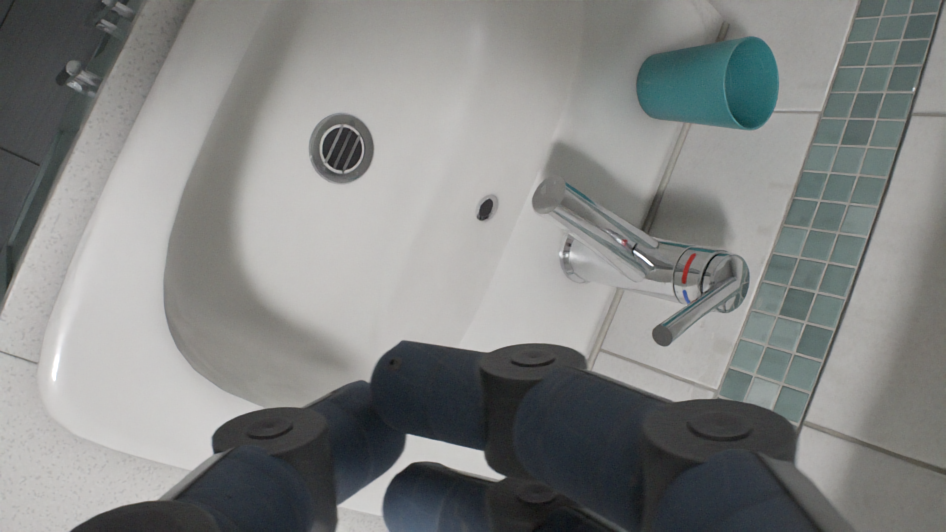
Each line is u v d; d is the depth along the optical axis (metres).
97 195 0.429
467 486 0.120
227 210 0.580
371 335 0.644
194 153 0.437
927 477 0.432
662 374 0.622
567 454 0.093
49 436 0.435
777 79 0.577
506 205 0.601
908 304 0.482
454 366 0.113
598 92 0.603
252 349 0.584
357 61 0.621
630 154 0.635
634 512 0.085
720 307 0.494
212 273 0.579
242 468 0.101
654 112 0.624
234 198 0.582
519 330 0.600
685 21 0.647
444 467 0.129
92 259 0.412
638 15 0.614
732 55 0.594
